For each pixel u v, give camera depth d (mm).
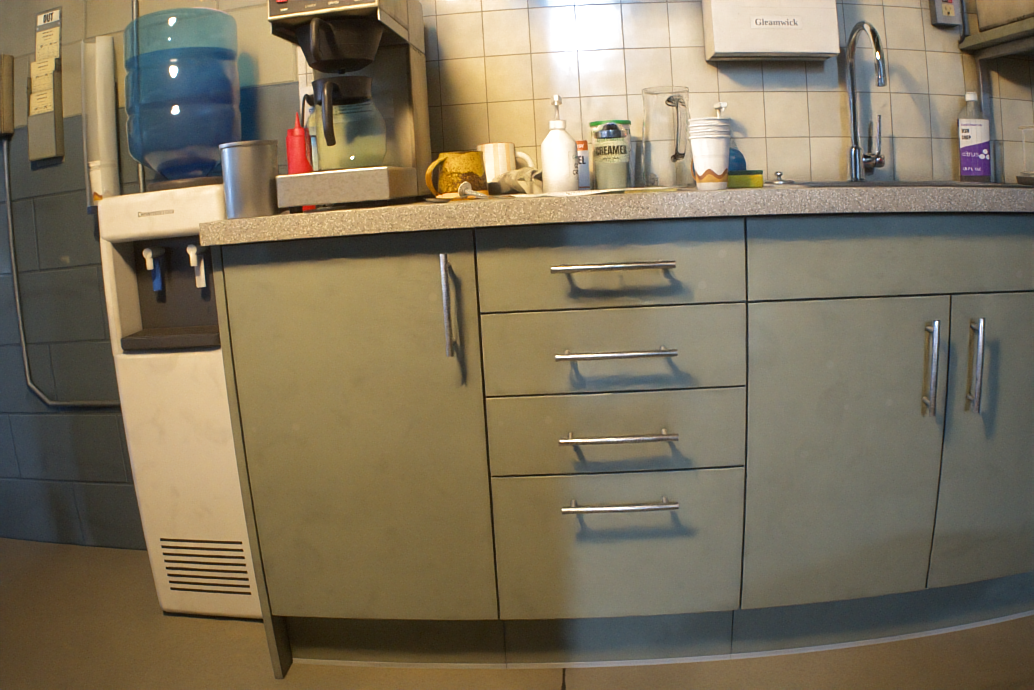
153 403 1681
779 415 1370
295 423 1437
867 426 1361
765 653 1521
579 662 1552
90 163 1878
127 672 1535
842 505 1390
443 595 1476
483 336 1383
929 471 1367
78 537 2179
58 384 2094
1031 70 1739
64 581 1946
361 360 1407
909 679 1357
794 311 1336
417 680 1537
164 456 1701
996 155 1790
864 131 1812
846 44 1778
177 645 1660
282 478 1458
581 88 1848
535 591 1461
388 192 1407
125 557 2114
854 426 1363
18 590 1870
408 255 1368
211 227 1344
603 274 1350
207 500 1712
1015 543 1379
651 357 1368
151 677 1523
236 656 1625
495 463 1422
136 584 1951
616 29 1817
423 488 1440
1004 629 1446
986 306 1306
